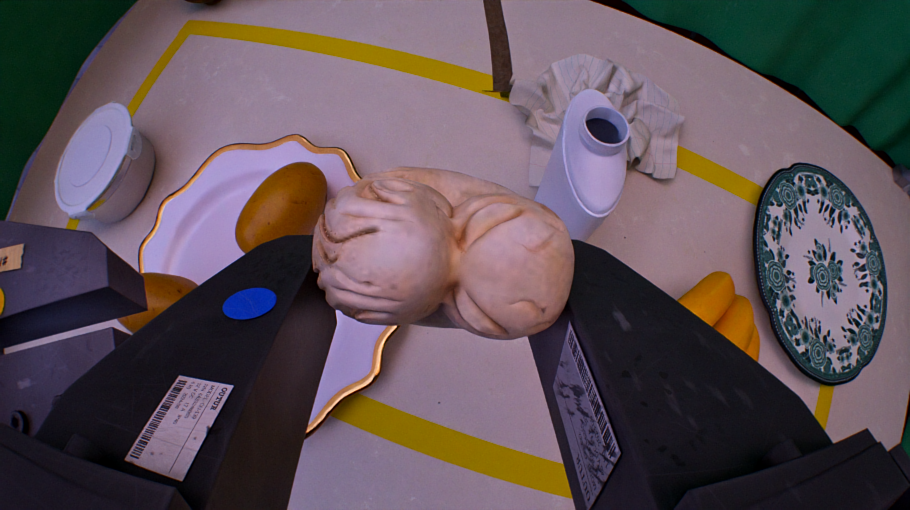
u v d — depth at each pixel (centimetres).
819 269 36.6
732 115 43.0
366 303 6.2
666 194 40.1
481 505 32.4
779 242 36.5
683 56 45.5
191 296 7.0
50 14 36.6
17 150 40.9
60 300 6.8
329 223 6.4
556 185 26.0
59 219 40.7
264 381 5.6
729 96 43.8
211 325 6.3
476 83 43.7
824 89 41.4
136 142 36.3
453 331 36.7
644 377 5.7
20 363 5.9
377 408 34.9
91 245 7.5
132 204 39.3
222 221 38.9
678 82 44.2
